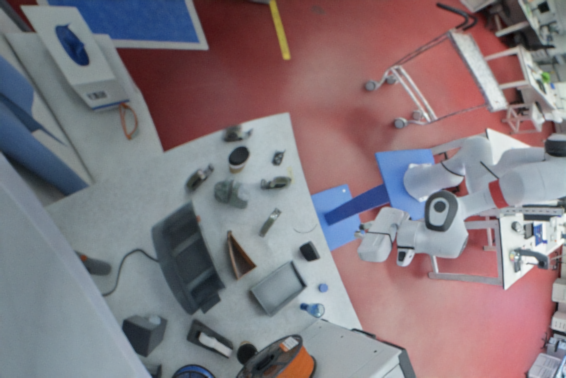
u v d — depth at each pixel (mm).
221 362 480
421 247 530
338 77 509
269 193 400
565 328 7296
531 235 1867
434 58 731
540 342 7094
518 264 1762
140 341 169
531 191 394
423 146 1475
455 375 3362
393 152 617
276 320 594
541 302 5833
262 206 406
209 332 401
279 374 348
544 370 6900
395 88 869
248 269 463
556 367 6856
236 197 288
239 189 264
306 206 514
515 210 1266
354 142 1044
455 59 835
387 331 2087
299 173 433
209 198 254
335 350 507
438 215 459
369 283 1744
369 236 518
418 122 1125
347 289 1608
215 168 209
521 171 369
